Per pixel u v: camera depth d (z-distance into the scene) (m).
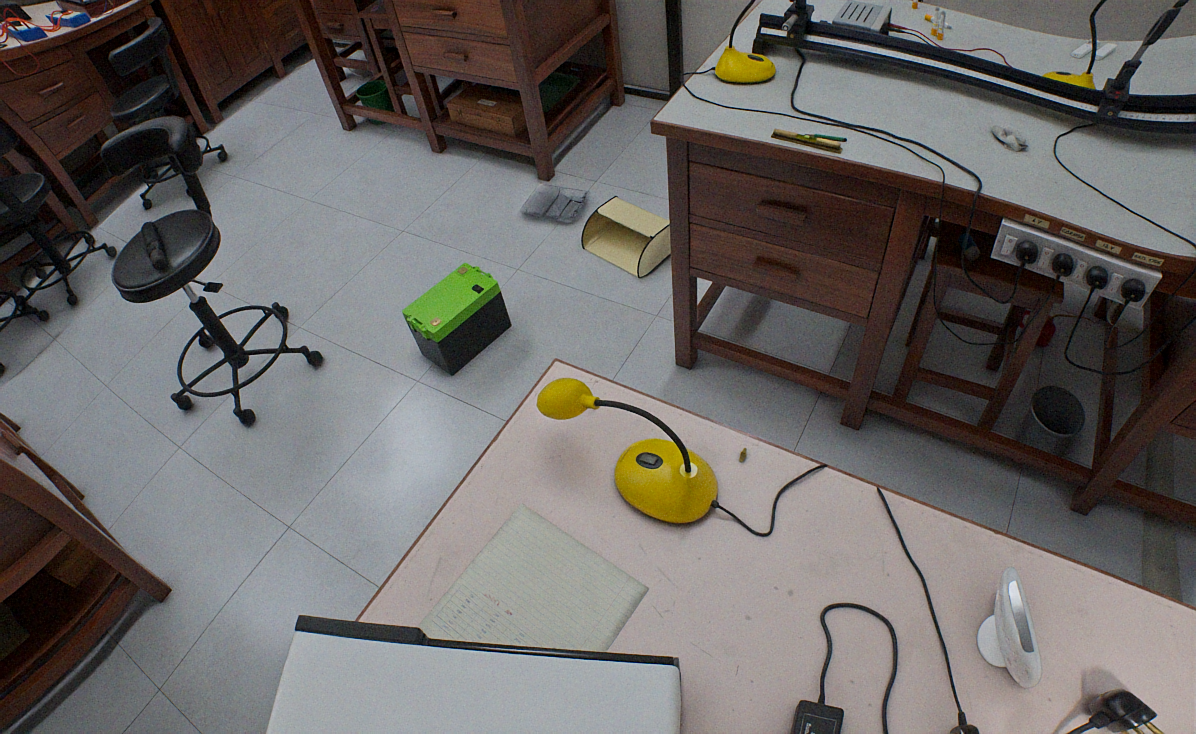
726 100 1.523
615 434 0.972
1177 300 1.444
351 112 3.335
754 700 0.723
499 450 0.980
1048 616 0.719
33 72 2.773
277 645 1.721
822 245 1.536
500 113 2.844
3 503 1.383
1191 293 1.112
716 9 2.794
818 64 1.585
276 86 3.963
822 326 2.199
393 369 2.315
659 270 2.470
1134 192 1.176
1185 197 1.149
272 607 1.795
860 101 1.460
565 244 2.634
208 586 1.854
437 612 0.834
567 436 0.981
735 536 0.850
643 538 0.864
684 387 2.108
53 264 2.931
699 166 1.561
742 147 1.431
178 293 2.759
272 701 1.619
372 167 3.180
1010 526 1.674
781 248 1.605
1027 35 1.631
